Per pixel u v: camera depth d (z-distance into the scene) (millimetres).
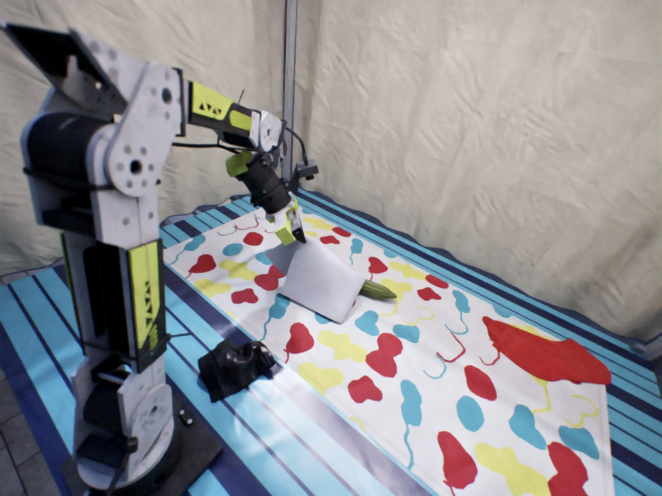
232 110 308
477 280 770
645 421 505
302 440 413
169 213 815
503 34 561
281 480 373
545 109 569
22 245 564
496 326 639
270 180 464
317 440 416
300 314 598
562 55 526
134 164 210
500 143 652
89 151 177
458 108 672
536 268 709
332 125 899
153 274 249
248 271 682
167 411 328
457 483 395
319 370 503
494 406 491
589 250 621
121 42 555
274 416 434
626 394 545
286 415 438
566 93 541
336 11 733
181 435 376
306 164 468
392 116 777
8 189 514
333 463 396
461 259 820
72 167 182
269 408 443
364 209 982
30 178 191
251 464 383
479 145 664
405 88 726
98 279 266
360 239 856
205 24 649
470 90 640
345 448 412
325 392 473
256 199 482
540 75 559
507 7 544
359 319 608
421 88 700
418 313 644
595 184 572
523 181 649
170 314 557
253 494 359
